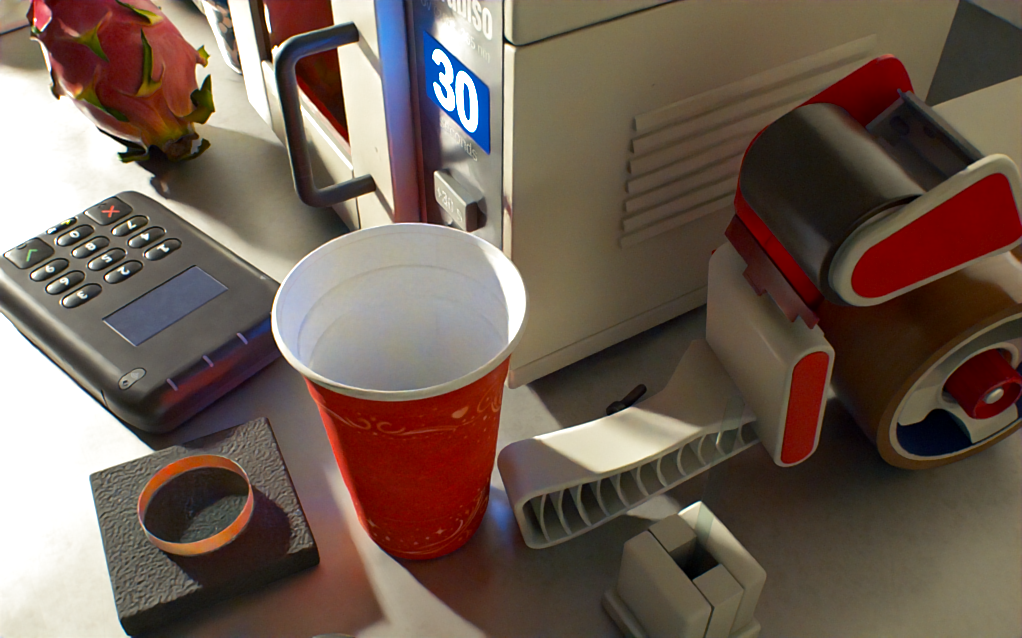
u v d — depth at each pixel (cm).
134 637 33.6
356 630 33.9
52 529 36.7
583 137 33.2
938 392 36.4
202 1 56.8
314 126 46.3
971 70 55.5
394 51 35.7
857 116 31.8
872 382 35.3
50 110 57.3
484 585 35.2
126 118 50.8
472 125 33.7
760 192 30.4
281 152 54.5
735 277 33.0
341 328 33.4
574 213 35.4
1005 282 33.5
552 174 33.5
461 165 35.9
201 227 49.7
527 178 33.0
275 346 42.0
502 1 28.9
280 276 47.1
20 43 63.0
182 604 33.5
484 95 32.0
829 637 34.0
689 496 38.1
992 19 53.1
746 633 33.0
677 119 35.3
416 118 38.1
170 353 40.1
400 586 35.1
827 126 29.5
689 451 36.4
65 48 50.2
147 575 34.0
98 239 45.2
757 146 30.6
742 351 33.9
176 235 45.5
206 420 40.6
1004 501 38.2
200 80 59.9
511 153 32.0
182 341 40.6
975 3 49.9
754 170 30.6
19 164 53.4
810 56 37.1
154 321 41.5
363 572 35.5
